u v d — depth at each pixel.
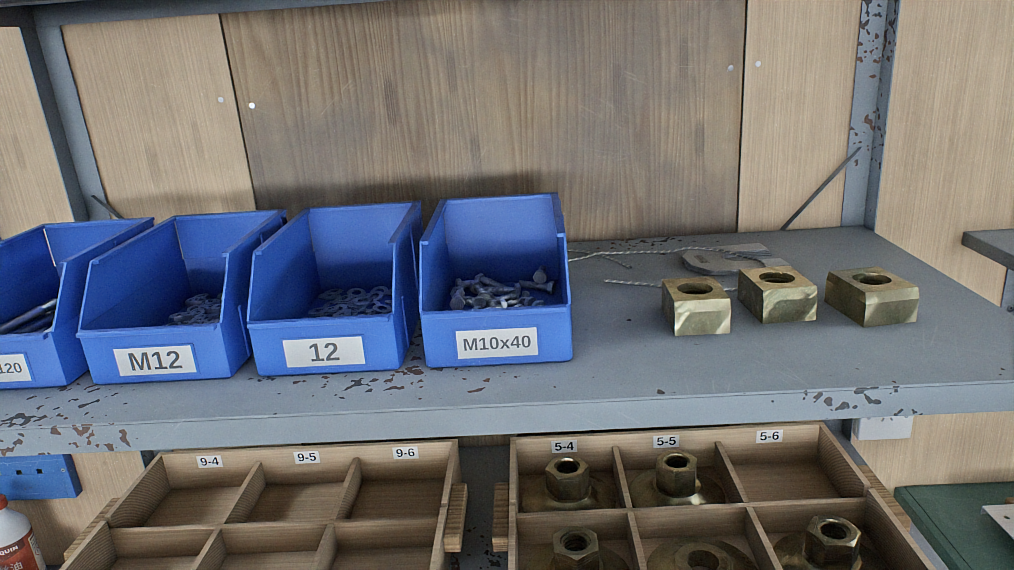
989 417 1.201
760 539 0.900
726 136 1.052
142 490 1.083
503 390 0.672
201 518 1.088
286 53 1.027
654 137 1.055
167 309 0.896
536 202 0.904
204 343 0.721
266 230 0.848
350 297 0.907
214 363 0.728
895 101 1.028
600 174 1.076
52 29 1.020
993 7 0.982
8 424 0.676
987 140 1.044
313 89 1.044
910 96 1.026
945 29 0.993
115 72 1.043
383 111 1.052
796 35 1.001
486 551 0.990
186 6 1.001
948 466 1.236
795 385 0.644
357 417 0.657
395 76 1.035
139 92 1.052
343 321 0.701
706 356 0.710
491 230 0.918
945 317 0.757
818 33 1.000
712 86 1.028
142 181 1.098
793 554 0.909
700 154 1.062
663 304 0.818
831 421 1.205
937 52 1.004
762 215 1.091
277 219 0.886
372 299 0.888
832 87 1.024
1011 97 1.022
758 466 1.115
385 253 0.933
